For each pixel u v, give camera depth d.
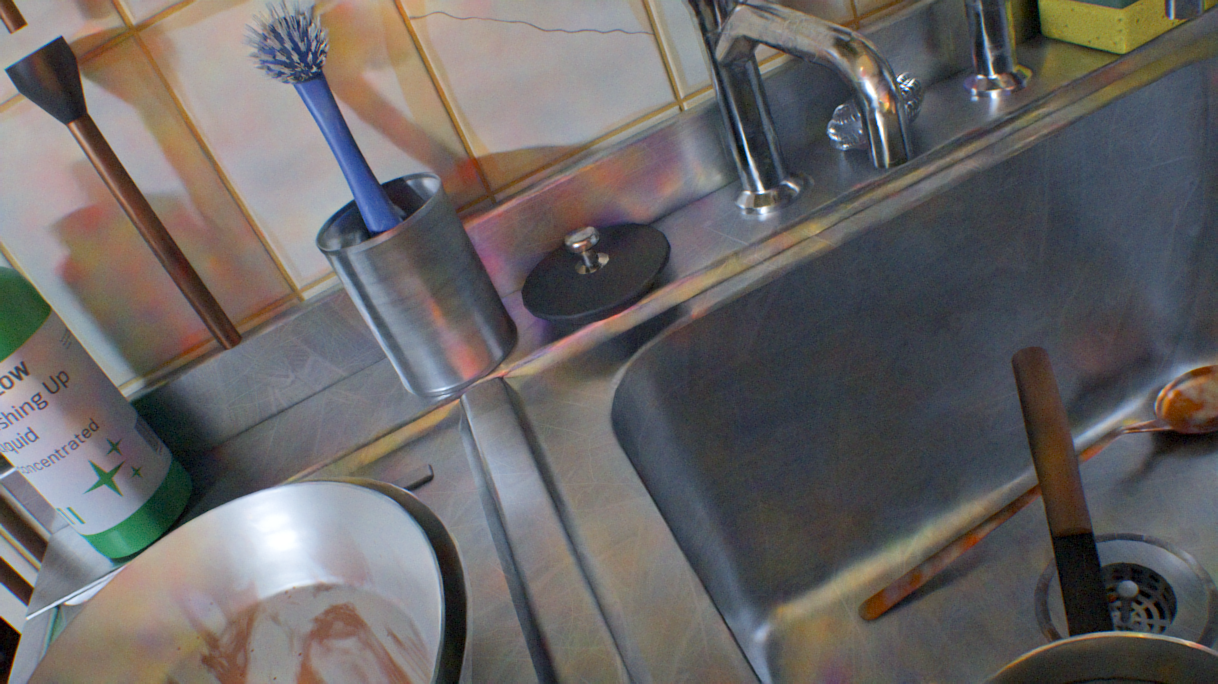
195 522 0.431
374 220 0.521
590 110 0.592
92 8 0.462
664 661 0.343
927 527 0.677
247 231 0.557
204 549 0.433
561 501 0.436
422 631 0.385
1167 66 0.560
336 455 0.529
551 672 0.350
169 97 0.502
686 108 0.613
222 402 0.582
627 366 0.517
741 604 0.653
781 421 0.590
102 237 0.528
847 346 0.577
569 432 0.481
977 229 0.565
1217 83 0.561
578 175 0.584
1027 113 0.564
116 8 0.468
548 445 0.479
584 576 0.382
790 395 0.582
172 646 0.423
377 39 0.525
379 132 0.554
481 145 0.580
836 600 0.665
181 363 0.586
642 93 0.597
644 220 0.616
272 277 0.578
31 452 0.466
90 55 0.476
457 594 0.361
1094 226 0.598
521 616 0.387
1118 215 0.601
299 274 0.583
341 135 0.517
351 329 0.587
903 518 0.676
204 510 0.534
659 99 0.603
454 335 0.517
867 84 0.373
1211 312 0.677
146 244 0.539
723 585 0.628
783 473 0.615
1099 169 0.574
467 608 0.328
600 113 0.595
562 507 0.430
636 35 0.576
